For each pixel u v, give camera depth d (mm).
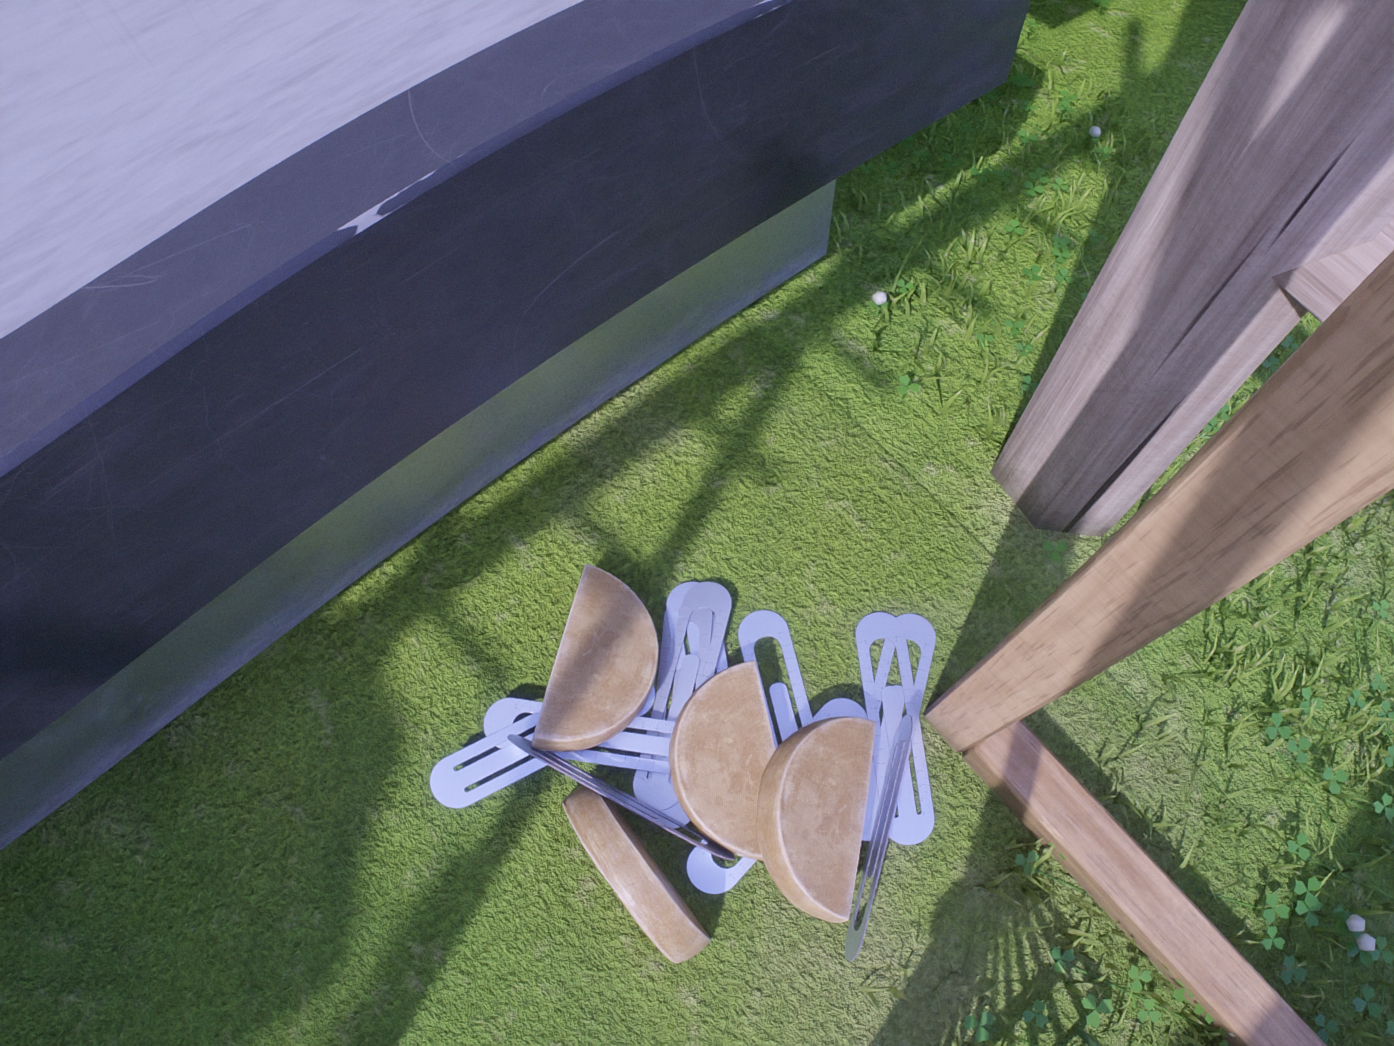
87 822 561
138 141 291
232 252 310
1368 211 312
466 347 416
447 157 327
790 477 669
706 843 562
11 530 295
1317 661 588
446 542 649
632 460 676
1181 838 558
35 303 307
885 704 597
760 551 645
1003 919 540
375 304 352
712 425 688
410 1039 510
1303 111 286
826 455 677
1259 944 526
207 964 525
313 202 319
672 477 670
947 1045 509
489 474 644
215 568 401
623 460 676
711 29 360
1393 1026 488
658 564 642
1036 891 547
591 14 364
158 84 281
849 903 508
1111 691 601
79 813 563
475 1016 517
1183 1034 504
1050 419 561
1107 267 435
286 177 326
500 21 362
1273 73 288
